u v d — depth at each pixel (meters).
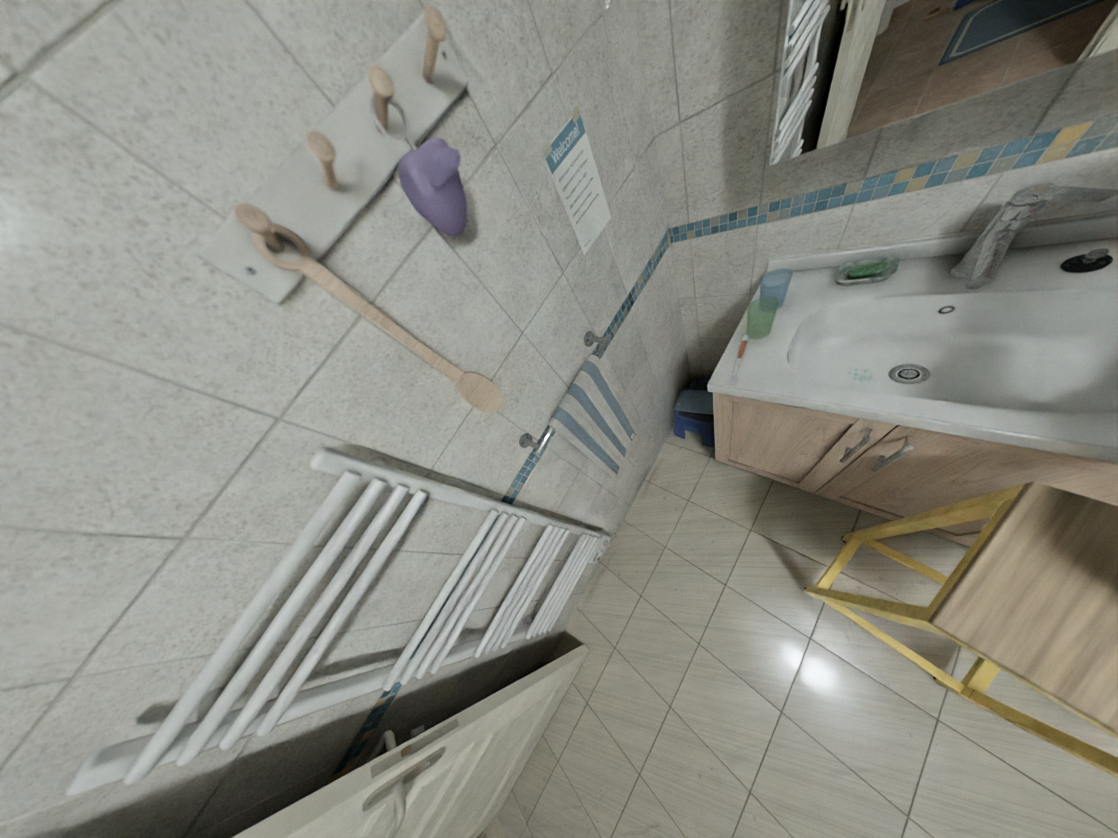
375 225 0.367
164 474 0.308
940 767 0.743
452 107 0.385
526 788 1.230
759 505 1.232
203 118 0.255
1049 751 0.678
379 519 0.420
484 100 0.409
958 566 0.433
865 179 0.576
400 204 0.379
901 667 0.845
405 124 0.320
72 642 0.301
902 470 0.691
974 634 0.381
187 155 0.255
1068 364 0.513
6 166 0.205
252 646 0.428
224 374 0.316
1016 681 0.739
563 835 1.093
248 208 0.243
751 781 0.903
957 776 0.725
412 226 0.397
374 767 0.524
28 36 0.197
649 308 0.968
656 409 1.346
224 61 0.253
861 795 0.787
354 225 0.353
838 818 0.790
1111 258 0.464
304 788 0.588
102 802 0.363
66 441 0.259
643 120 0.651
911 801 0.743
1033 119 0.430
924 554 0.919
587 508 1.151
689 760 0.999
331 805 0.453
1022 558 0.387
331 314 0.365
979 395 0.563
